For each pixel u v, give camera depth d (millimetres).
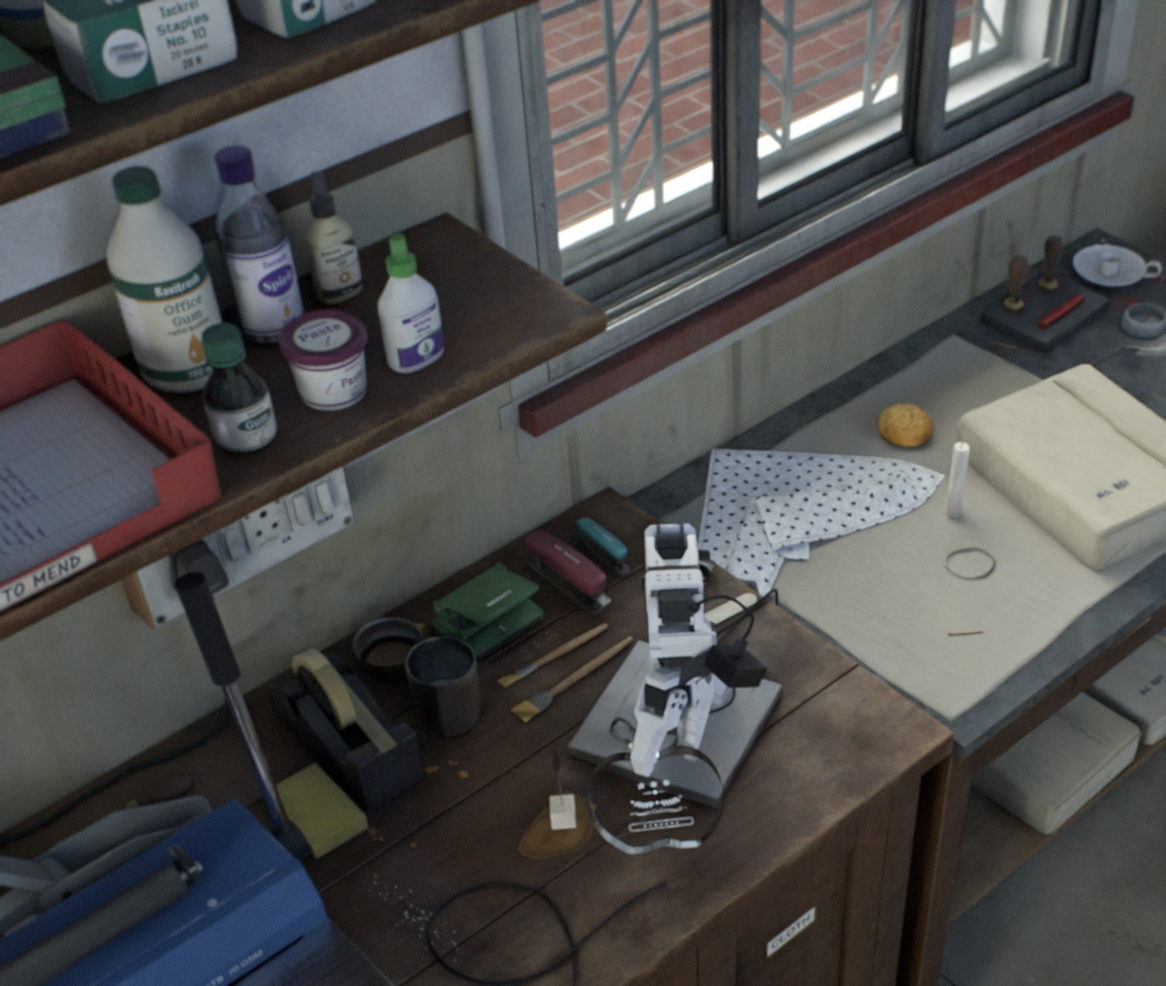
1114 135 2611
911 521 2215
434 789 1840
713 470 2283
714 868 1767
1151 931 2697
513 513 2104
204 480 1416
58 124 1182
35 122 1170
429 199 1751
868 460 2299
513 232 1852
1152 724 2644
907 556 2167
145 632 1793
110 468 1450
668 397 2195
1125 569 2153
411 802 1827
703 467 2291
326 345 1496
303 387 1517
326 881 1752
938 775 2048
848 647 2052
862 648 2051
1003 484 2237
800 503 2212
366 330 1619
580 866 1768
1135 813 2865
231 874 1569
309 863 1768
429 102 1686
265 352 1593
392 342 1546
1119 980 2632
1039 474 2178
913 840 2166
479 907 1731
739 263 2146
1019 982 2628
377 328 1621
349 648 1989
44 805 1823
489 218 1798
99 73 1206
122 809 1817
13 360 1503
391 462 1912
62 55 1225
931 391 2412
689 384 2211
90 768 1840
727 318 2143
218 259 1612
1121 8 2441
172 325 1493
